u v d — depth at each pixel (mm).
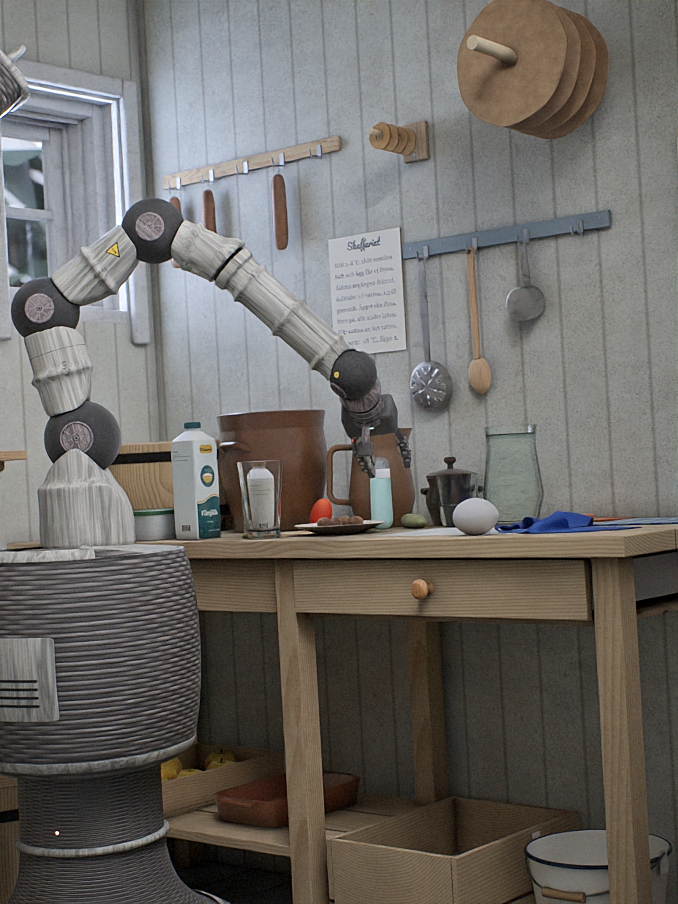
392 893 2787
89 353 3643
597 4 2974
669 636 2917
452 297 3217
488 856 2766
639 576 2652
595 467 3009
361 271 3366
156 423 3795
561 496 3061
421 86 3252
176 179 3717
